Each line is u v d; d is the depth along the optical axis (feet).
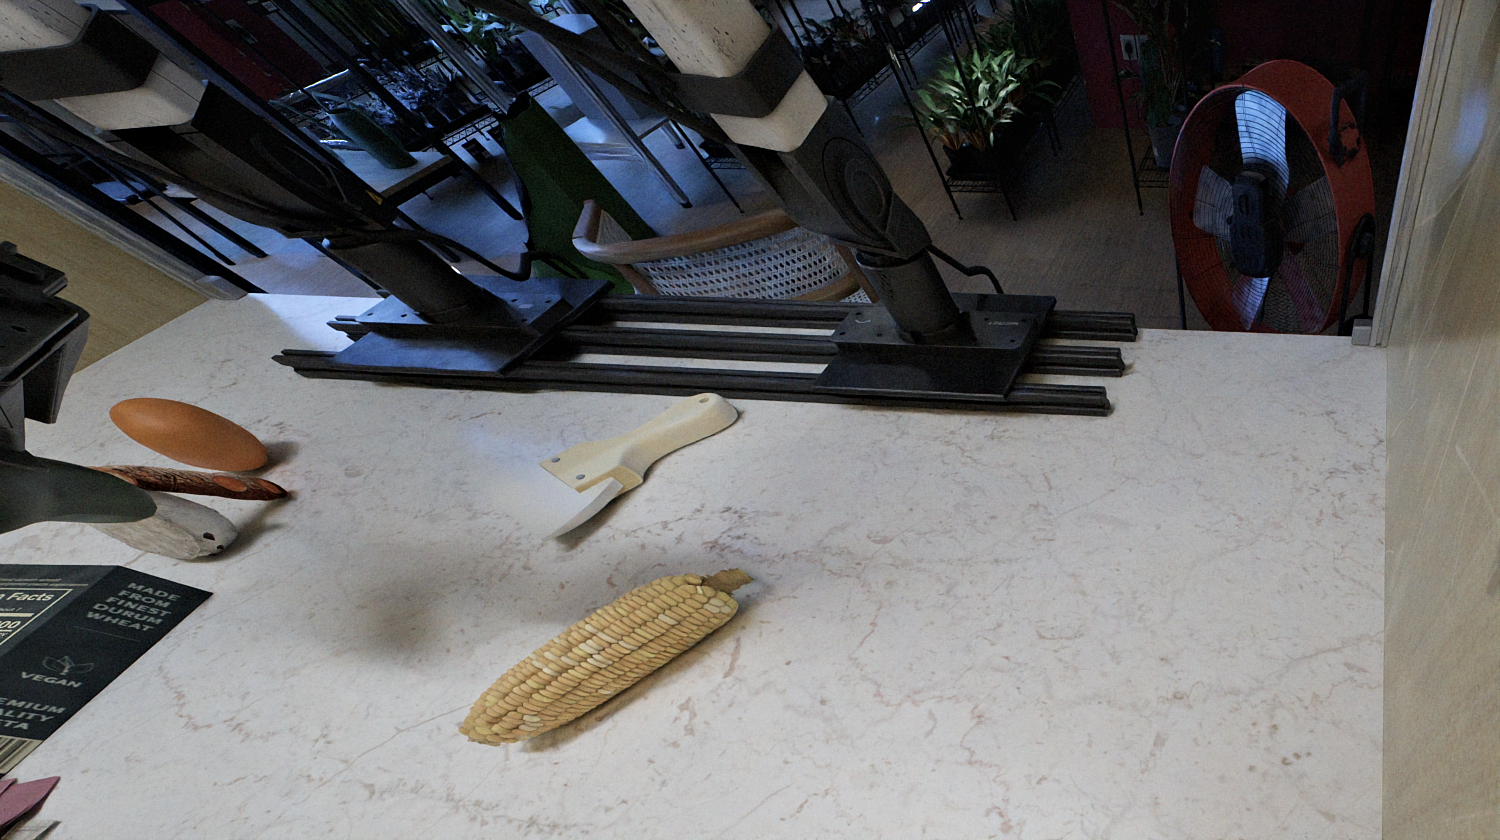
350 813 1.026
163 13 9.413
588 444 1.408
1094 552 1.300
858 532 1.341
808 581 1.271
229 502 1.421
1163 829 0.991
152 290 1.798
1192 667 1.148
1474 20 0.907
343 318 1.703
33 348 0.671
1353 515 1.343
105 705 1.143
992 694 1.125
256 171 1.233
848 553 1.309
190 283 1.838
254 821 1.022
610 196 7.155
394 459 1.491
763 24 0.966
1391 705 1.013
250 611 1.253
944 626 1.206
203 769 1.072
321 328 1.798
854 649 1.181
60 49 1.041
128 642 1.185
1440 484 0.812
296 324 1.811
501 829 1.008
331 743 1.095
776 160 1.121
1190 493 1.387
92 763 1.082
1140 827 0.993
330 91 10.723
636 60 0.938
